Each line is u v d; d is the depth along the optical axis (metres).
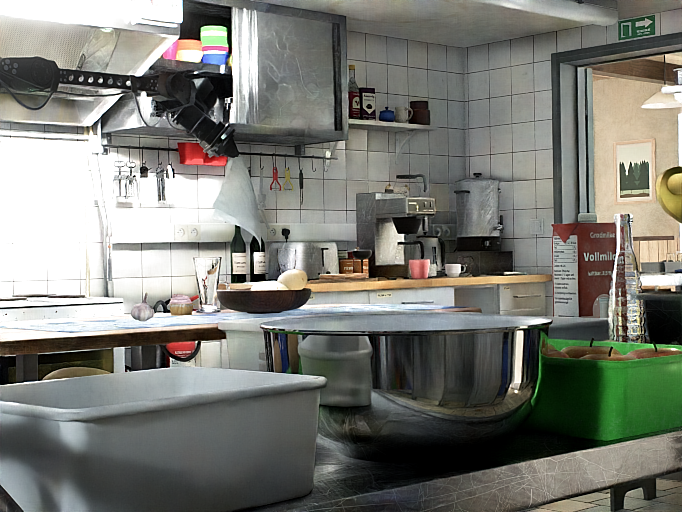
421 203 6.146
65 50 5.005
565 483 0.936
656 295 1.348
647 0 5.812
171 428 0.732
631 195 11.147
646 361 1.038
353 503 0.785
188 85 2.843
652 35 6.133
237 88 5.508
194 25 5.777
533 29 6.524
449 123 6.988
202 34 5.547
